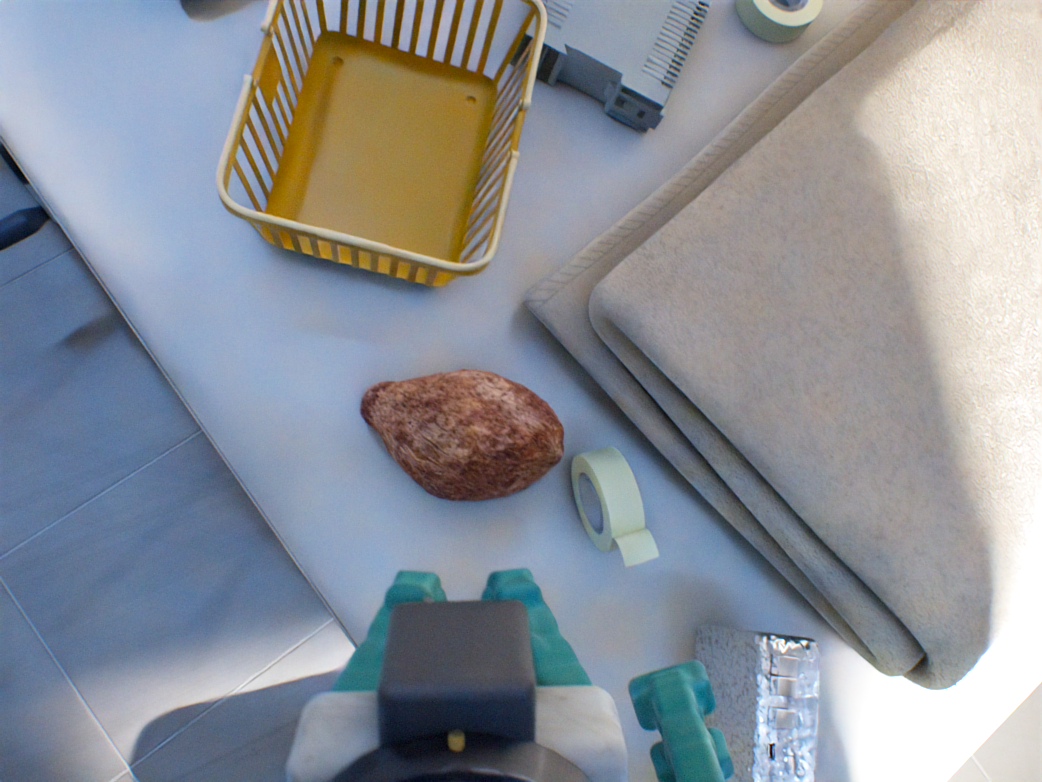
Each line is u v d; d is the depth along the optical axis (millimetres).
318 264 503
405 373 500
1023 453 460
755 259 459
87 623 1069
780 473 435
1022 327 478
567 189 544
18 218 901
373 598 473
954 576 437
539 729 191
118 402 1130
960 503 448
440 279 510
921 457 450
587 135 556
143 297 486
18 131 494
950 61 507
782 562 476
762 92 539
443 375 454
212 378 482
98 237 489
